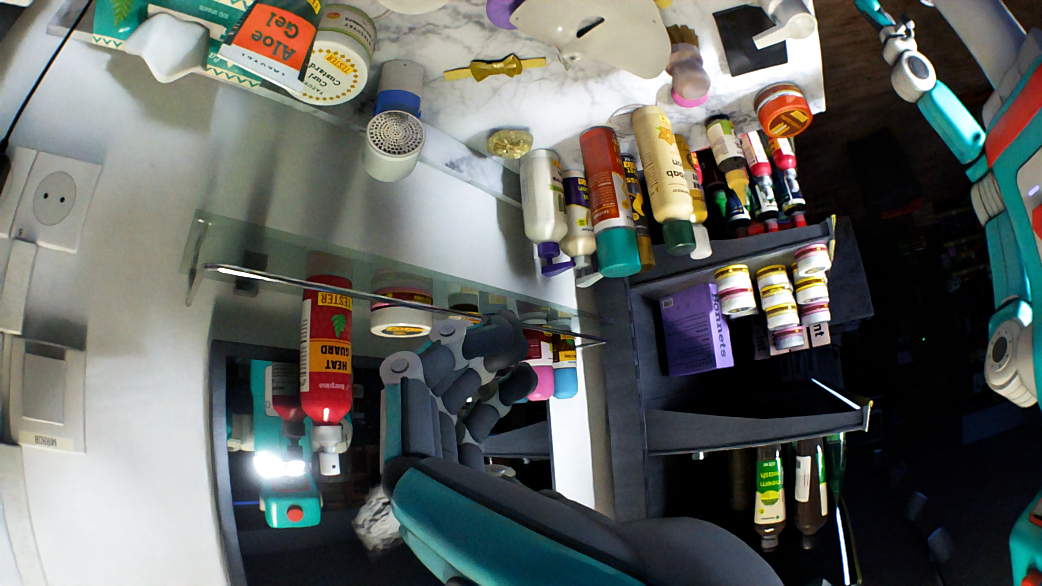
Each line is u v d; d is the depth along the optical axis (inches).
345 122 16.75
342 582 11.90
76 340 6.81
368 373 15.45
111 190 8.19
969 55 31.30
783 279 24.67
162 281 9.86
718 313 28.28
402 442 2.58
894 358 149.02
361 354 16.19
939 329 102.99
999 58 4.45
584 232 26.00
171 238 10.27
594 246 26.48
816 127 68.86
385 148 14.45
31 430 4.51
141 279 9.18
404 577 14.05
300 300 14.38
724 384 50.96
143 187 9.32
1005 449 57.51
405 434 2.62
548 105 20.56
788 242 22.22
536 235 23.83
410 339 18.44
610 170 21.73
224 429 10.35
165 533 7.86
